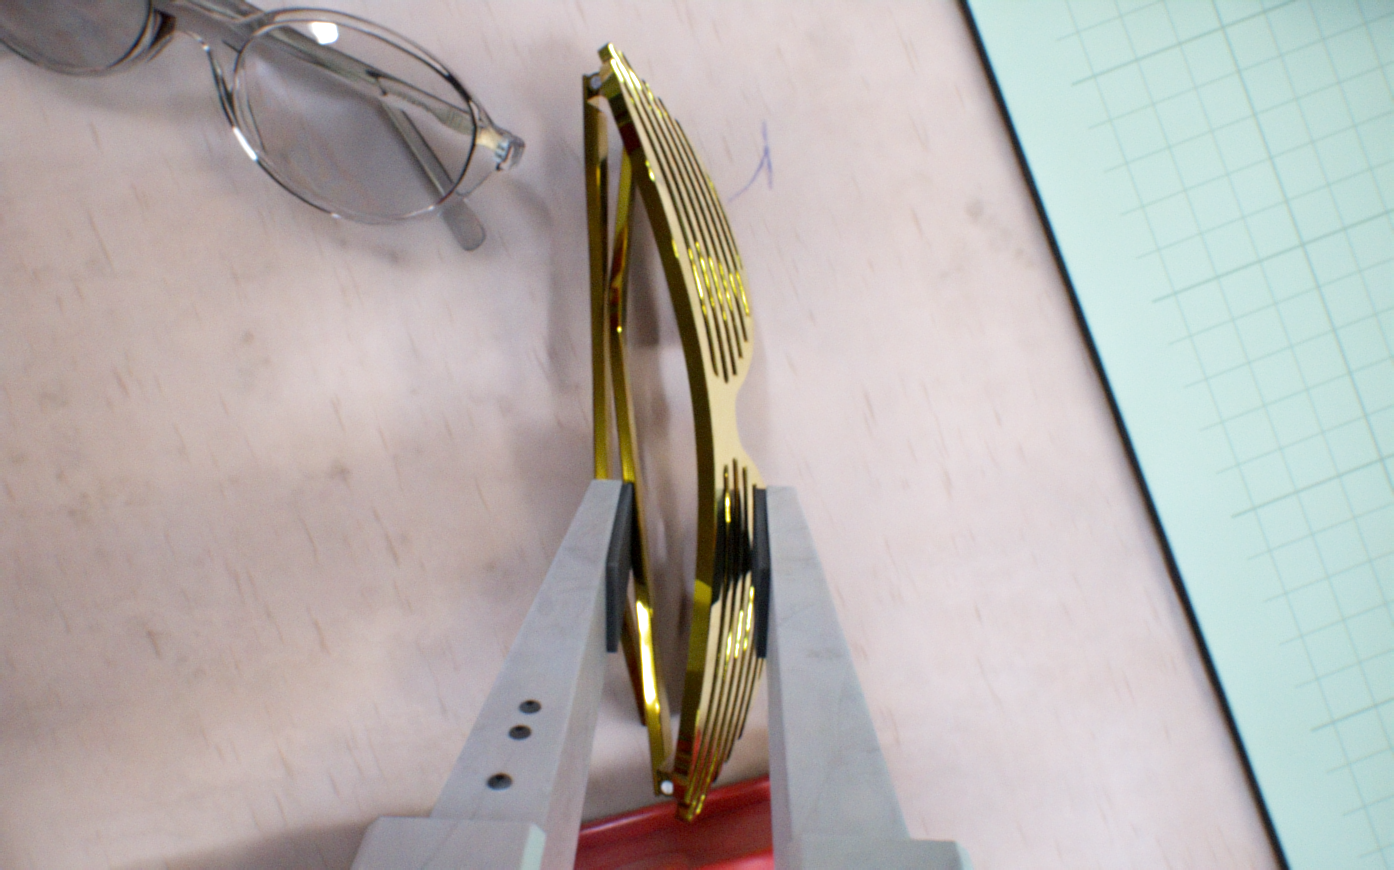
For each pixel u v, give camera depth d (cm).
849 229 26.2
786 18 26.1
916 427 26.2
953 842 12.4
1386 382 25.9
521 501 26.1
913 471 26.2
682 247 20.9
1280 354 25.9
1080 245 25.8
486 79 26.0
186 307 25.9
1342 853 26.0
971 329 26.2
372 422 26.0
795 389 26.2
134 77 25.9
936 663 26.3
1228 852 26.4
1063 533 26.3
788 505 21.7
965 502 26.3
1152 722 26.4
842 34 26.1
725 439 21.3
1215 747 26.4
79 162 25.9
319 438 26.0
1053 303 26.3
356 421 26.0
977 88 26.2
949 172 26.2
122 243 25.9
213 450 26.0
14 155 25.8
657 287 26.1
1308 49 25.8
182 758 26.0
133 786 26.0
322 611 26.0
